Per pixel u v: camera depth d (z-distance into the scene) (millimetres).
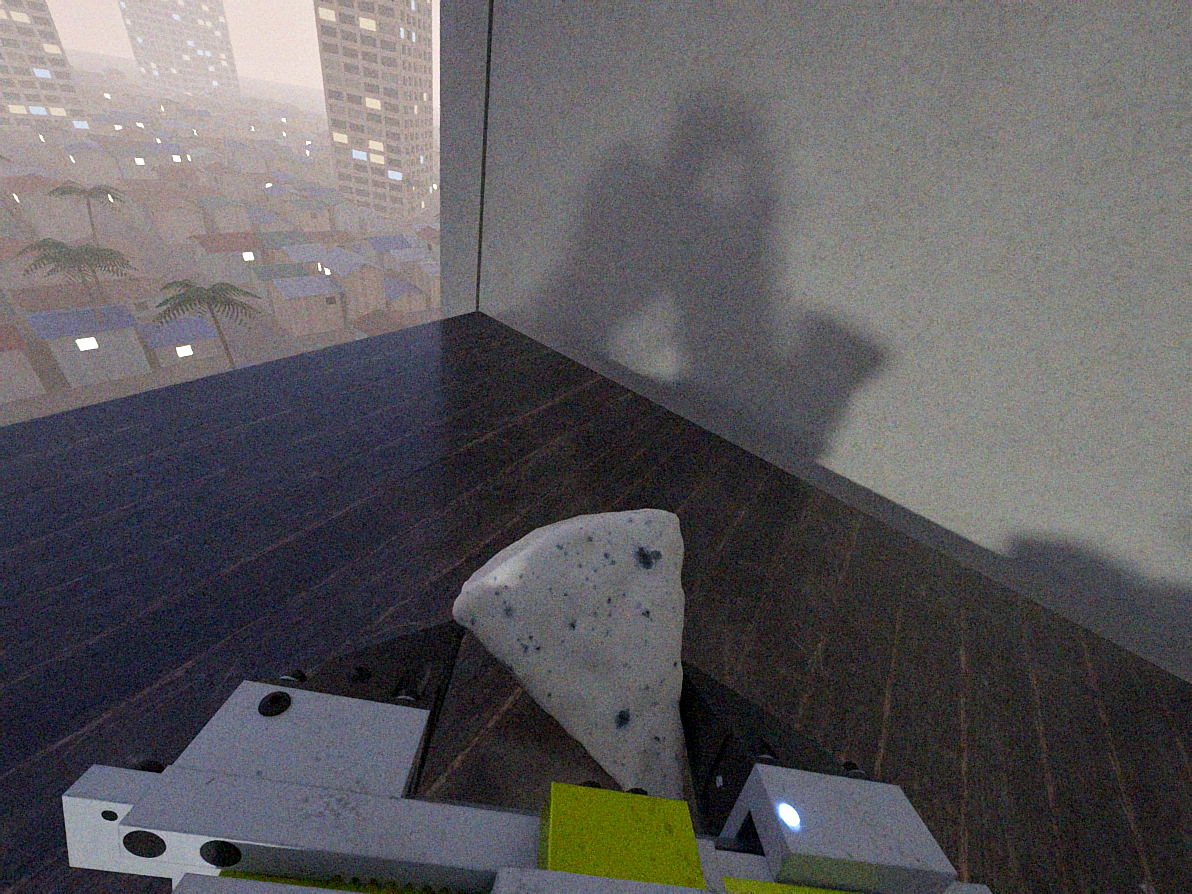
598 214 584
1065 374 388
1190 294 332
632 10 472
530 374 511
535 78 563
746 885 99
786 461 565
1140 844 238
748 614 308
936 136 378
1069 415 396
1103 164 333
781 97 428
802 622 311
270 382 410
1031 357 396
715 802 133
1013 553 461
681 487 402
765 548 362
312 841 79
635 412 489
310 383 420
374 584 273
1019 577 466
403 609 264
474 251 737
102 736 194
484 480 362
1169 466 372
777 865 102
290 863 79
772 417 553
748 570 340
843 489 537
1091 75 321
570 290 656
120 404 352
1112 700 308
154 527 275
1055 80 331
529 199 637
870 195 418
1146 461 379
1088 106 327
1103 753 276
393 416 405
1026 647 331
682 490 399
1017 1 327
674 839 85
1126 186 330
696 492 401
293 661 231
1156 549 396
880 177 409
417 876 81
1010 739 272
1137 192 329
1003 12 333
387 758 96
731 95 451
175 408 360
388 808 86
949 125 371
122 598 240
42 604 230
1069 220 353
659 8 458
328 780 89
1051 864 223
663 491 393
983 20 339
